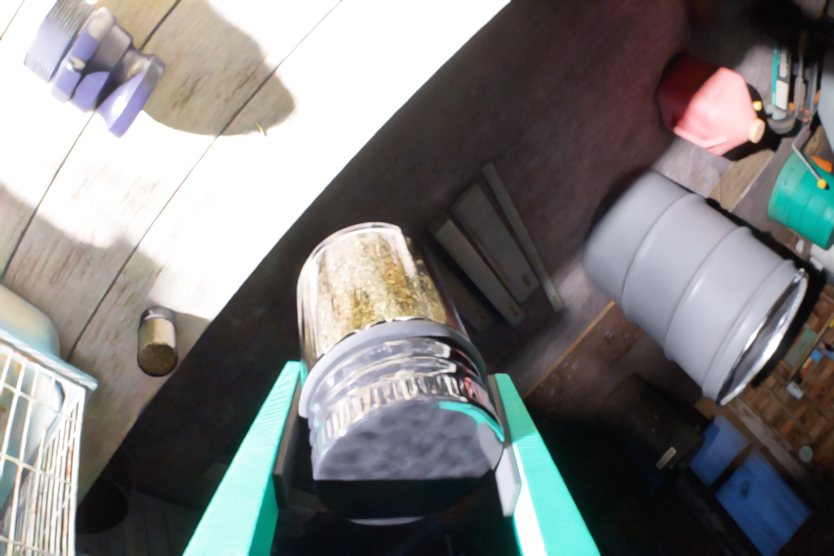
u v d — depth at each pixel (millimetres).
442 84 1265
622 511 3223
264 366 1533
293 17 328
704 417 4604
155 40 288
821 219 2514
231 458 1703
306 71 358
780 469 3826
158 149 334
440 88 1270
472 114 1367
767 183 2708
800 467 3691
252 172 385
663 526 3107
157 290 398
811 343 3751
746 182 2552
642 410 2908
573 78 1456
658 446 2715
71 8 210
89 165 310
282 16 324
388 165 1337
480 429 80
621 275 1831
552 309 2147
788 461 3799
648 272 1693
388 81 396
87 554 1121
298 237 1331
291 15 326
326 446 73
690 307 1528
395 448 77
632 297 1806
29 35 236
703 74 1520
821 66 2276
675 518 3144
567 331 2327
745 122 1416
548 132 1541
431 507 93
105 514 1129
